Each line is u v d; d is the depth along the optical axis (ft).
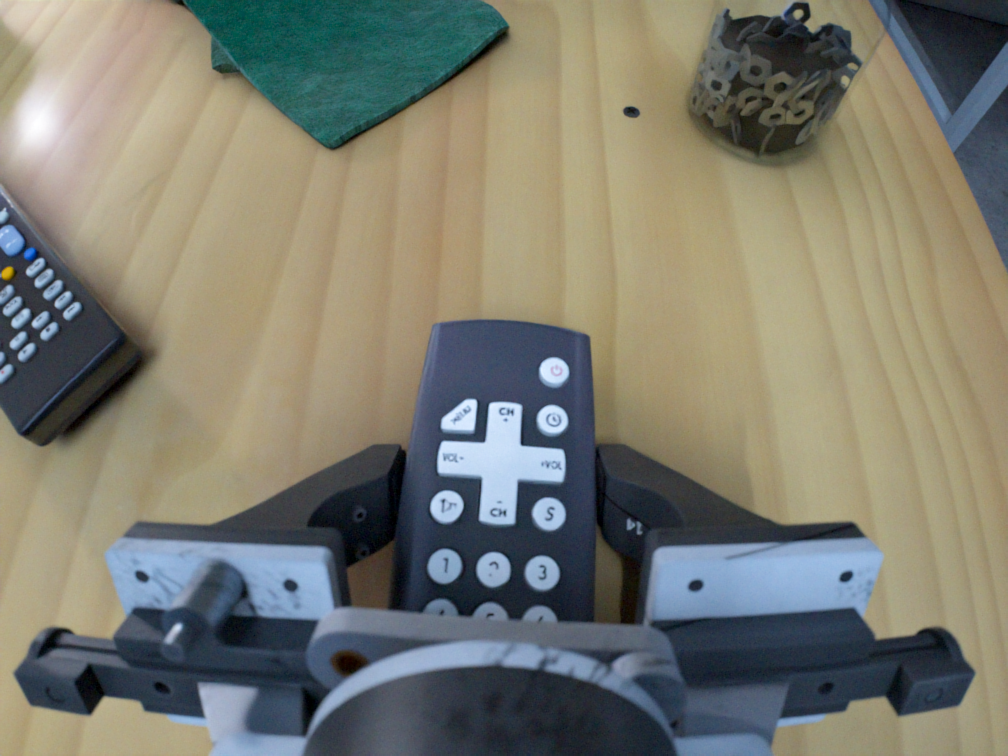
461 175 0.767
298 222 0.727
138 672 0.294
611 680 0.230
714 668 0.303
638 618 0.356
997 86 3.505
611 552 0.562
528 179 0.768
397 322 0.666
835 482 0.598
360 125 0.781
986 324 0.696
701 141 0.814
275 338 0.653
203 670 0.298
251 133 0.798
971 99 3.724
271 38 0.836
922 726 0.490
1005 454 0.616
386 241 0.716
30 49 0.914
